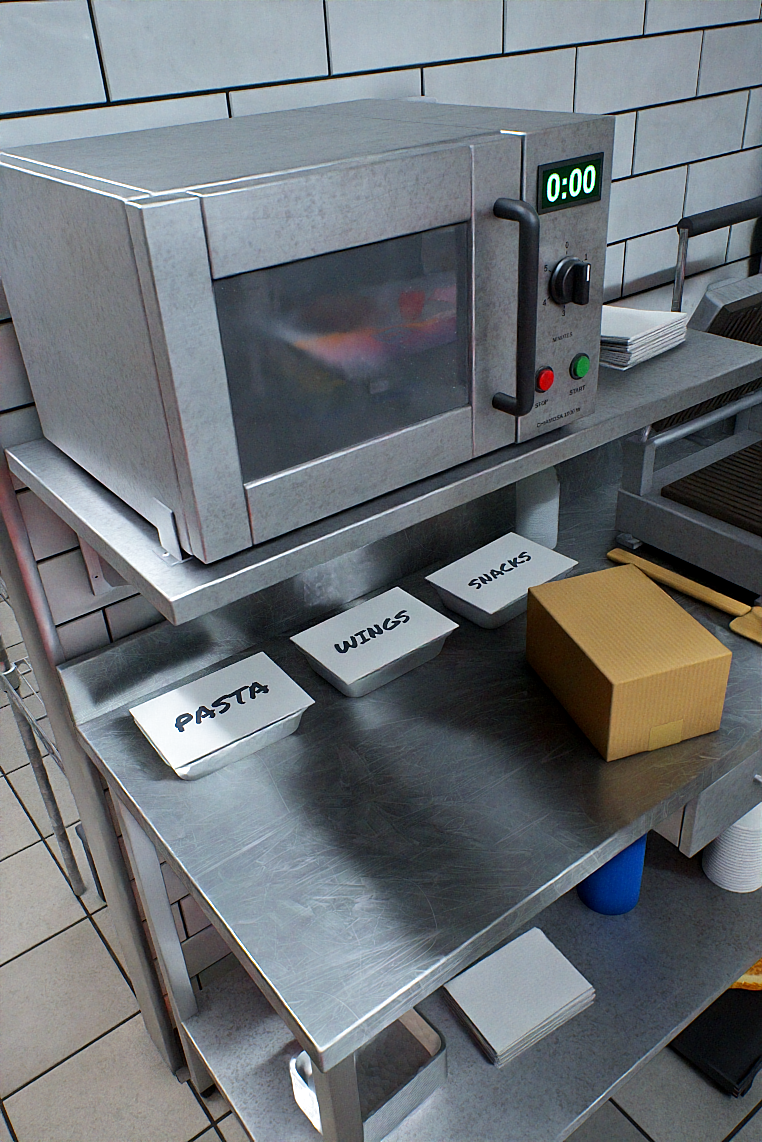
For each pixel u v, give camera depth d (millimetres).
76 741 1385
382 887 1076
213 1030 1645
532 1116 1492
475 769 1227
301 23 1168
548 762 1231
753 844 1754
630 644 1220
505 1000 1615
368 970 987
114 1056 1883
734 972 1682
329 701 1362
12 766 2619
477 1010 1602
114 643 1342
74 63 1034
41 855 2338
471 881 1076
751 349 1285
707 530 1538
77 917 2173
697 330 1365
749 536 1500
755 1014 1839
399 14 1242
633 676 1164
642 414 1148
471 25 1314
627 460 1628
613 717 1183
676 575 1569
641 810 1152
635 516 1655
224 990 1709
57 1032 1935
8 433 1149
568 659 1265
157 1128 1759
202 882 1097
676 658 1190
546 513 1801
